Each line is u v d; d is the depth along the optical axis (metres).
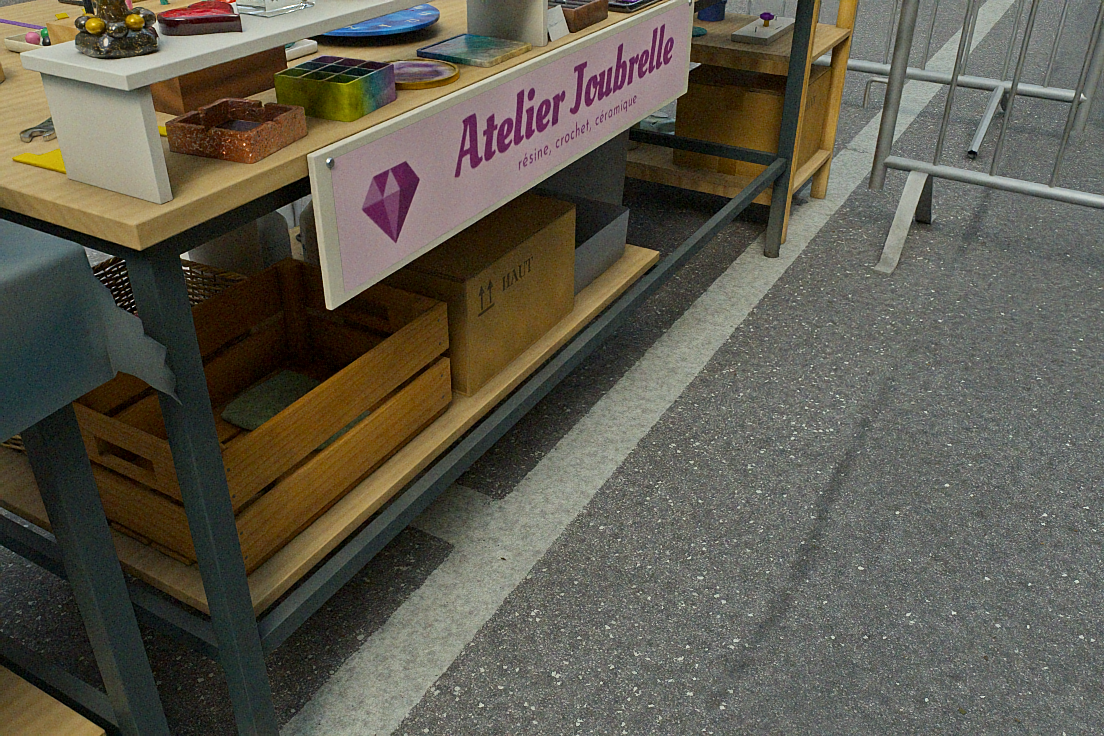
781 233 2.383
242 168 0.804
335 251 0.895
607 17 1.290
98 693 0.952
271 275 1.335
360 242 0.923
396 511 1.187
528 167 1.162
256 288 1.317
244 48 0.760
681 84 1.505
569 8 1.238
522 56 1.119
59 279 0.662
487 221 1.434
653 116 2.736
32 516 1.152
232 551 0.926
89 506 0.770
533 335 1.487
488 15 1.174
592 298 1.626
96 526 0.781
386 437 1.213
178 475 0.875
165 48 0.737
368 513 1.172
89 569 0.787
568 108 1.209
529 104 1.125
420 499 1.217
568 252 1.516
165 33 0.771
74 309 0.679
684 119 2.484
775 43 2.347
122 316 0.703
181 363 0.807
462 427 1.317
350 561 1.116
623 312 1.638
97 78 0.691
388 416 1.205
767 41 2.325
